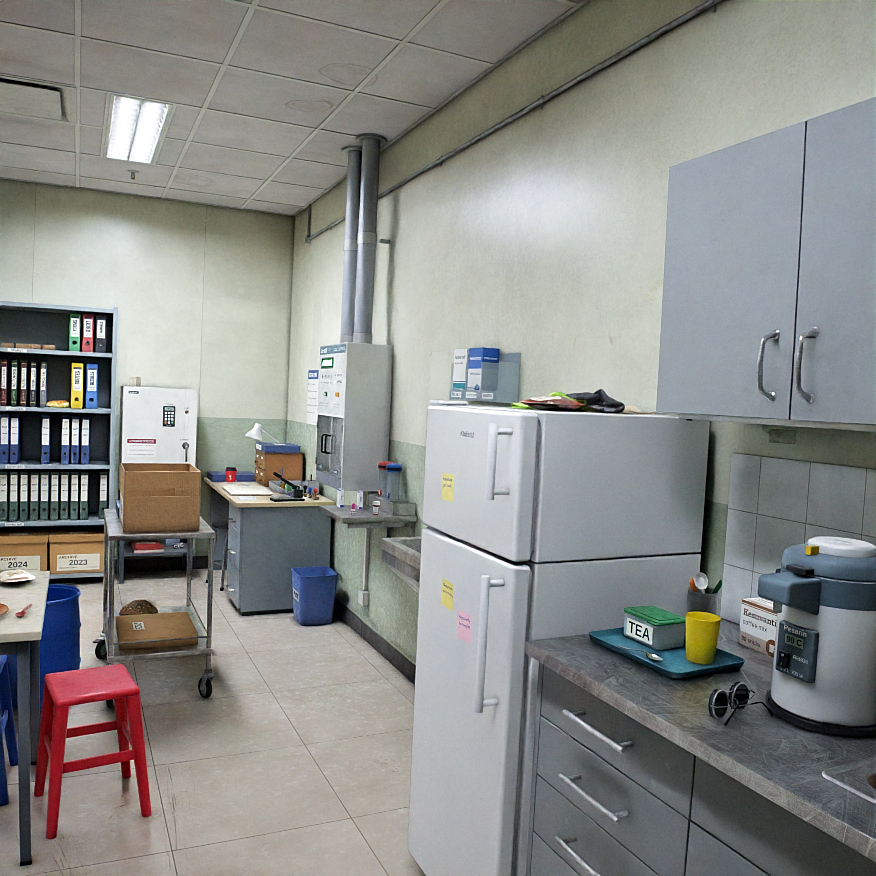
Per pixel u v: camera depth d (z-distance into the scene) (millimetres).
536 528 1875
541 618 1889
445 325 3675
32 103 3839
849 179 1407
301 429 5972
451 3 2734
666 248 1860
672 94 2279
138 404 5517
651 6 2366
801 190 1505
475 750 1998
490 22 2864
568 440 1887
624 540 1982
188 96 3737
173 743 3124
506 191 3172
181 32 3041
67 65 3391
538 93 2959
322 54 3209
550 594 1896
